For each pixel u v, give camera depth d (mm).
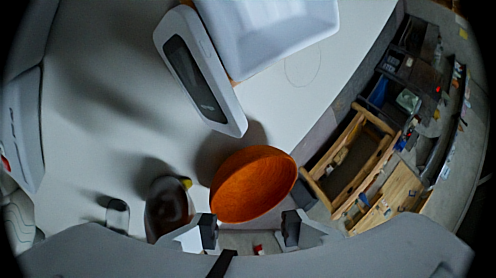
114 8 57
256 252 2325
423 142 1106
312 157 2131
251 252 2367
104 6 50
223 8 80
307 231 71
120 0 56
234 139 179
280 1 88
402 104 1109
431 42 662
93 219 152
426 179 955
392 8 131
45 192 76
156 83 109
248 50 93
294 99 180
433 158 911
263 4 85
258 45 93
